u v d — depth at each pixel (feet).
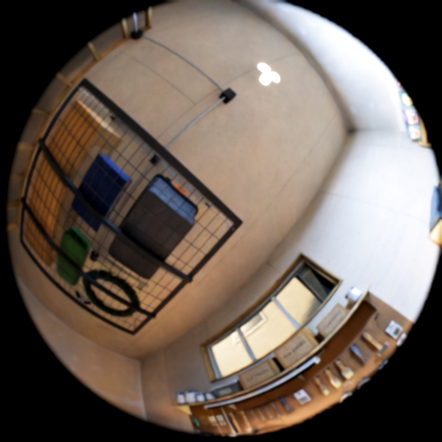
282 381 1.459
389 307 1.120
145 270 2.010
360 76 2.079
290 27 1.969
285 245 5.277
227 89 3.012
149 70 2.378
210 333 4.653
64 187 1.210
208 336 4.584
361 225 3.141
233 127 3.772
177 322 5.086
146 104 2.792
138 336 4.687
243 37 2.597
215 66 2.941
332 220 4.217
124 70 2.047
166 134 3.265
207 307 5.309
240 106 3.629
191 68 2.769
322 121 4.779
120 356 4.551
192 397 1.952
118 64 1.832
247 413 1.088
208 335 4.626
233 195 4.351
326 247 3.848
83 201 1.330
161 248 2.012
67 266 1.438
